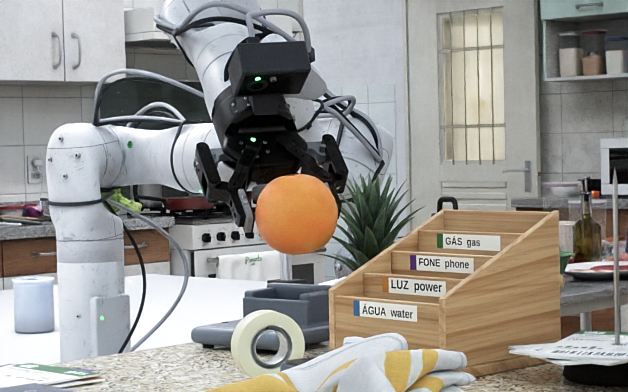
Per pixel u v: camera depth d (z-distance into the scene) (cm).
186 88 177.1
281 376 96.9
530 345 111.6
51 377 111.9
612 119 693.8
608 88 694.5
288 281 306.9
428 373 93.8
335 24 818.7
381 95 796.7
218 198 130.3
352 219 147.6
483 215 122.5
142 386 110.5
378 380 88.9
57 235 194.7
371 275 118.5
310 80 139.9
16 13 549.0
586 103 703.6
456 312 108.9
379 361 90.4
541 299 116.1
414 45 763.9
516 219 119.9
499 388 105.7
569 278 400.7
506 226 120.7
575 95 707.8
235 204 128.4
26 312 237.9
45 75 559.1
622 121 689.9
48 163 194.5
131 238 199.9
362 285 119.2
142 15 582.8
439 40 752.6
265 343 125.1
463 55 740.1
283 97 138.6
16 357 211.6
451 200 382.3
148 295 296.3
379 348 96.2
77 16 569.8
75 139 191.3
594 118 700.8
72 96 607.7
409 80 772.8
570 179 712.3
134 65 631.8
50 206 195.3
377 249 144.0
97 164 191.2
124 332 195.5
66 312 193.7
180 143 183.4
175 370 118.1
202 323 246.9
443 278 112.7
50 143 194.0
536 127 708.5
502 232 121.1
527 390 104.6
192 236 570.9
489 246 117.8
